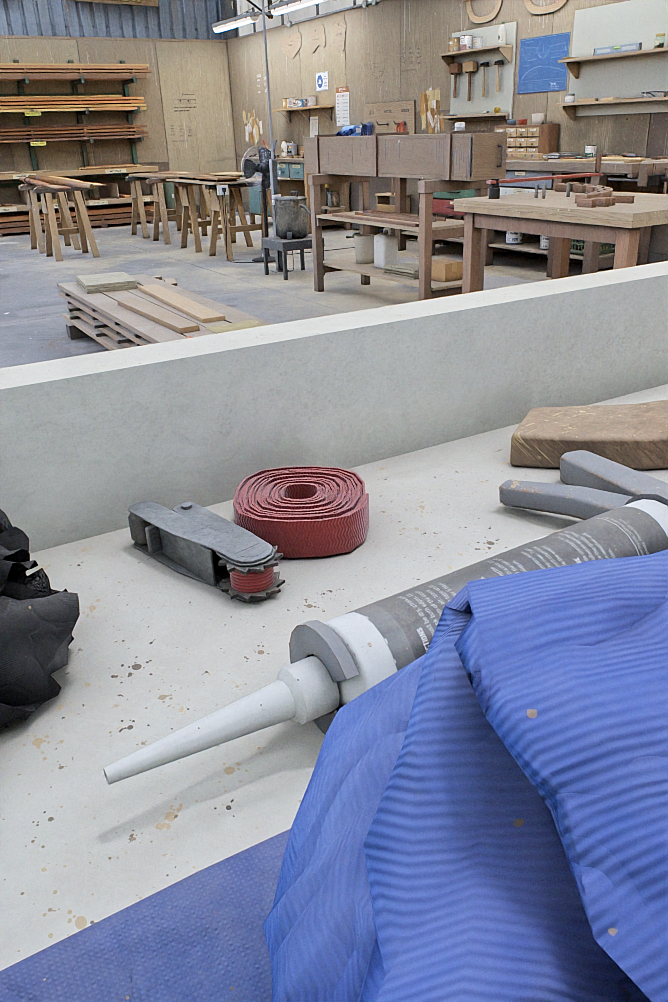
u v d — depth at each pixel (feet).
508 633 0.291
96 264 26.466
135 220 33.682
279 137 36.498
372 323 1.945
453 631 0.337
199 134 39.506
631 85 20.248
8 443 1.580
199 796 1.048
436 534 1.698
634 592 0.297
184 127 39.023
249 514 1.623
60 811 1.033
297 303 19.300
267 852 0.629
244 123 39.124
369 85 29.742
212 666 1.303
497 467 2.018
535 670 0.280
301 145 34.999
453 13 25.108
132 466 1.734
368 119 30.195
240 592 1.471
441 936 0.261
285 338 1.835
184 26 38.219
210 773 1.085
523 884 0.269
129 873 0.942
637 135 20.526
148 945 0.559
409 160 16.666
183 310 13.615
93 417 1.651
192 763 1.104
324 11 32.386
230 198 29.225
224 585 1.511
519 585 0.316
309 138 19.852
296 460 1.951
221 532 1.556
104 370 1.635
